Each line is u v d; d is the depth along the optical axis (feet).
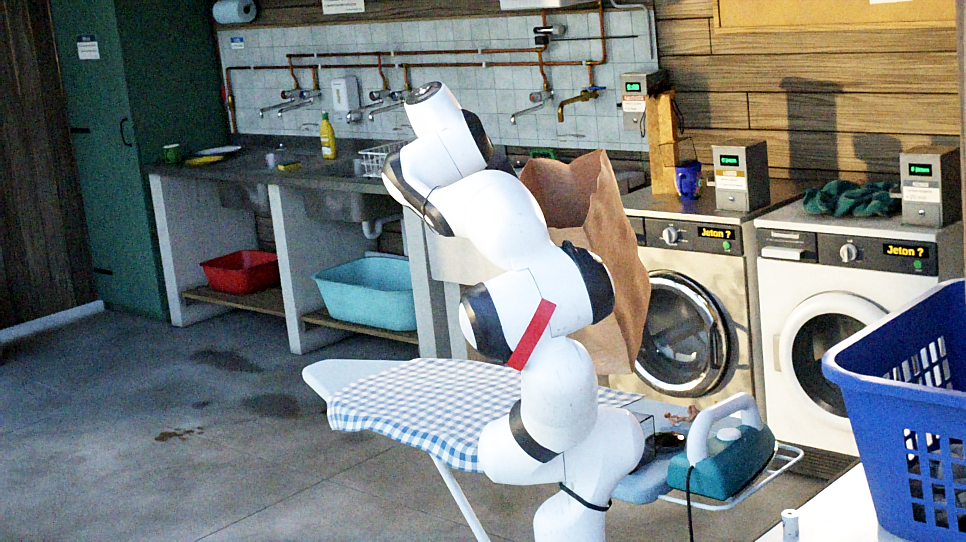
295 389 18.560
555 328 5.833
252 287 21.696
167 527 14.431
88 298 24.002
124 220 22.848
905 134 14.434
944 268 12.439
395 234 20.785
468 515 9.224
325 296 19.592
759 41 15.465
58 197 23.467
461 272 16.942
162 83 22.383
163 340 21.724
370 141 20.667
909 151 12.641
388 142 20.374
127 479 15.926
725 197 14.131
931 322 7.275
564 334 5.903
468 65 18.727
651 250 14.688
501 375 9.570
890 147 14.577
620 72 16.960
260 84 22.388
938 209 12.453
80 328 23.028
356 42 20.435
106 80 22.298
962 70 3.936
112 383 19.735
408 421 8.841
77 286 23.828
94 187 23.343
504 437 6.484
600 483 6.514
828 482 7.108
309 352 20.205
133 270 22.990
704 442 7.278
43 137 23.191
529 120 18.242
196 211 22.448
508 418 6.400
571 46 17.440
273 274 21.973
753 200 14.012
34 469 16.579
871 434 6.296
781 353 13.580
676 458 7.378
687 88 16.326
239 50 22.605
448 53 18.889
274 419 17.449
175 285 22.245
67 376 20.325
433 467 15.286
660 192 15.376
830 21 14.725
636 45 16.692
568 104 16.918
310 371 10.151
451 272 17.075
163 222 22.093
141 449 16.878
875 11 14.322
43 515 15.113
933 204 12.485
